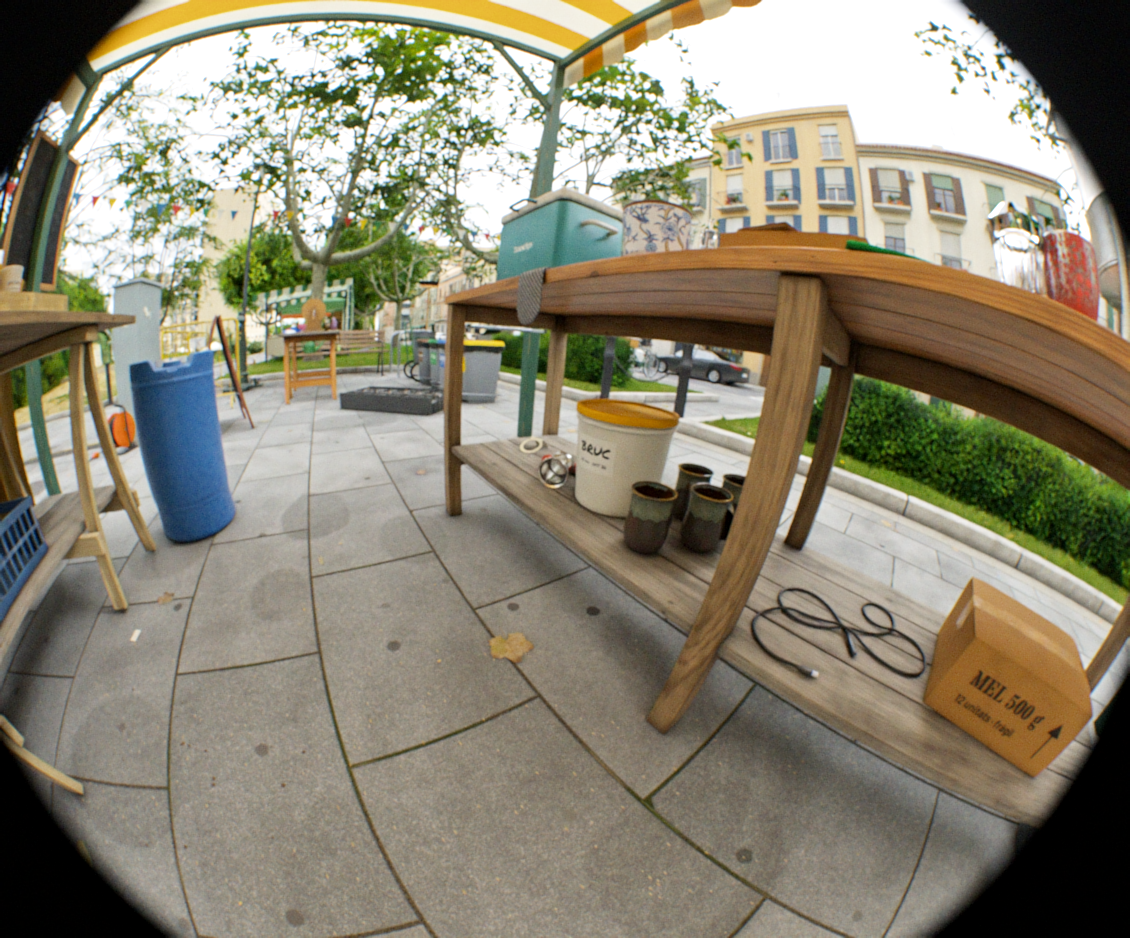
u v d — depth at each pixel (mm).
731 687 602
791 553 650
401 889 187
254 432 2027
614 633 781
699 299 559
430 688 578
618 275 476
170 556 685
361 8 428
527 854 282
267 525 1008
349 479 1478
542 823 338
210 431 832
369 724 465
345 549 978
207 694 370
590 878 242
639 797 383
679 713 486
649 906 184
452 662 654
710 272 365
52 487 372
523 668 662
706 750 460
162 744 206
